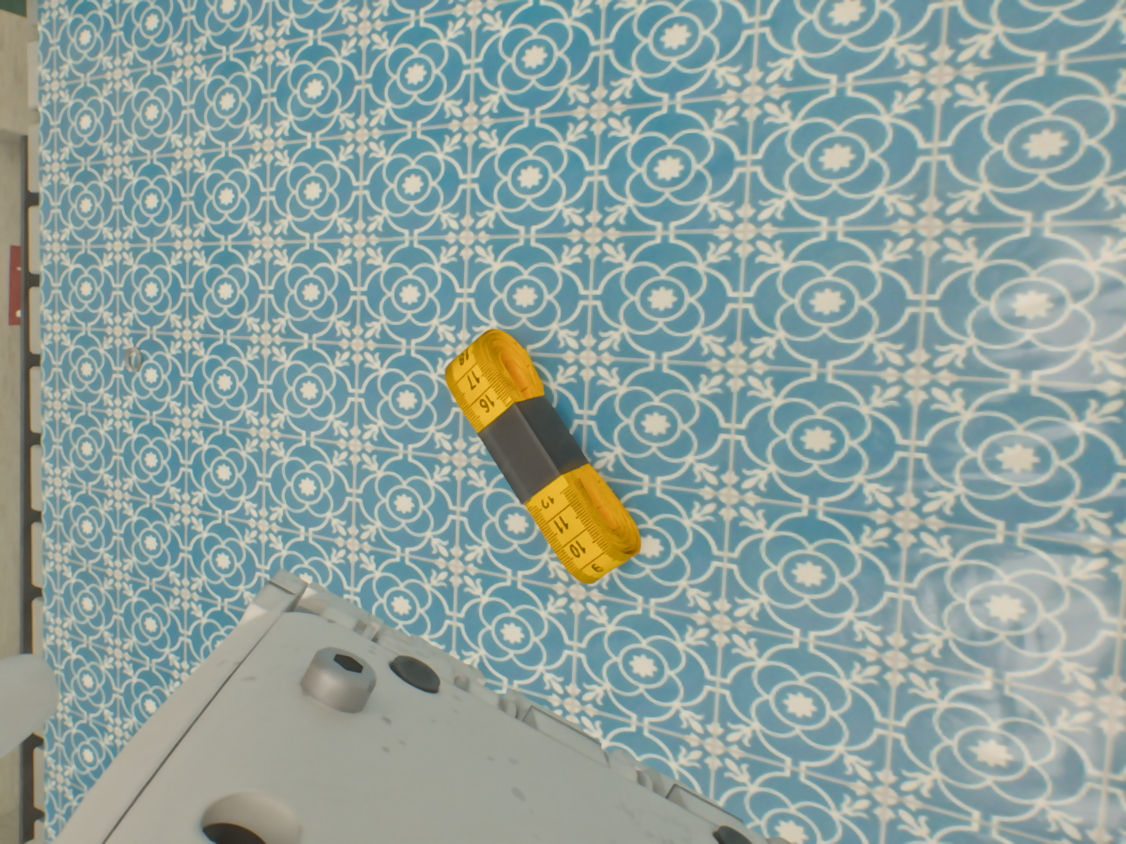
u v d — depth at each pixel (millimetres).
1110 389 239
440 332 355
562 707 335
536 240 330
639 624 316
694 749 308
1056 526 247
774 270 284
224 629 433
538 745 92
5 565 645
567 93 320
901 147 263
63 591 503
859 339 272
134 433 461
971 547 259
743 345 291
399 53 358
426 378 360
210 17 415
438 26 347
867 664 276
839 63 271
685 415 303
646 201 306
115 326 465
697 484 302
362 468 380
